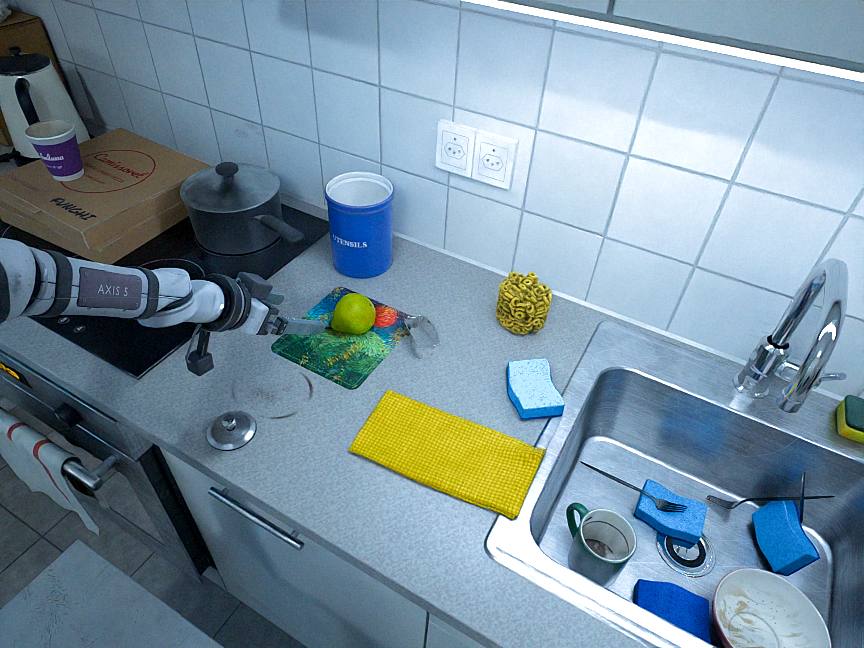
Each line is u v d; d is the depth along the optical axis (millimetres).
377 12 943
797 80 716
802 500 863
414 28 927
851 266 810
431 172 1077
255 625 1480
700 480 1007
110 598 754
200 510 1085
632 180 895
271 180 1136
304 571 983
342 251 1067
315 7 995
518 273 1115
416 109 1014
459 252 1159
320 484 779
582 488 986
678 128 817
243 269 1097
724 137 795
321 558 898
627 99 829
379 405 870
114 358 918
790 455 898
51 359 919
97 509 1378
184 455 808
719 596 824
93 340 945
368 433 833
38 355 924
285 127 1196
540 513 834
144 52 1276
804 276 850
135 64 1315
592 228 978
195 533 1220
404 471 790
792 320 831
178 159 1232
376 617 934
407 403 879
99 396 870
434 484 776
